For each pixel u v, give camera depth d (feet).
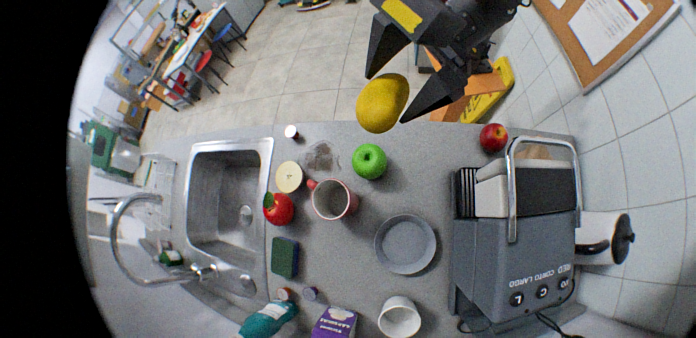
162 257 0.854
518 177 0.673
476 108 3.906
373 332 1.171
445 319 1.204
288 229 1.362
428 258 1.277
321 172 1.477
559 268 0.596
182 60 2.804
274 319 0.864
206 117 4.920
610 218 0.780
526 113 2.593
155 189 1.213
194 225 1.427
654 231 0.475
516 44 2.542
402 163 1.501
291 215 1.272
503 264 0.621
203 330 0.582
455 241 1.227
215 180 1.895
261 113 4.880
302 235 1.356
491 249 0.708
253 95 5.057
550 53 1.781
